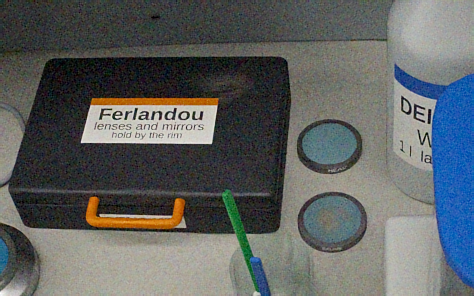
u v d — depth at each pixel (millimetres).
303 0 927
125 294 806
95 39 983
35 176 826
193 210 811
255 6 937
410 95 742
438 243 688
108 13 955
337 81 931
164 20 958
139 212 821
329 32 956
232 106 852
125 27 968
